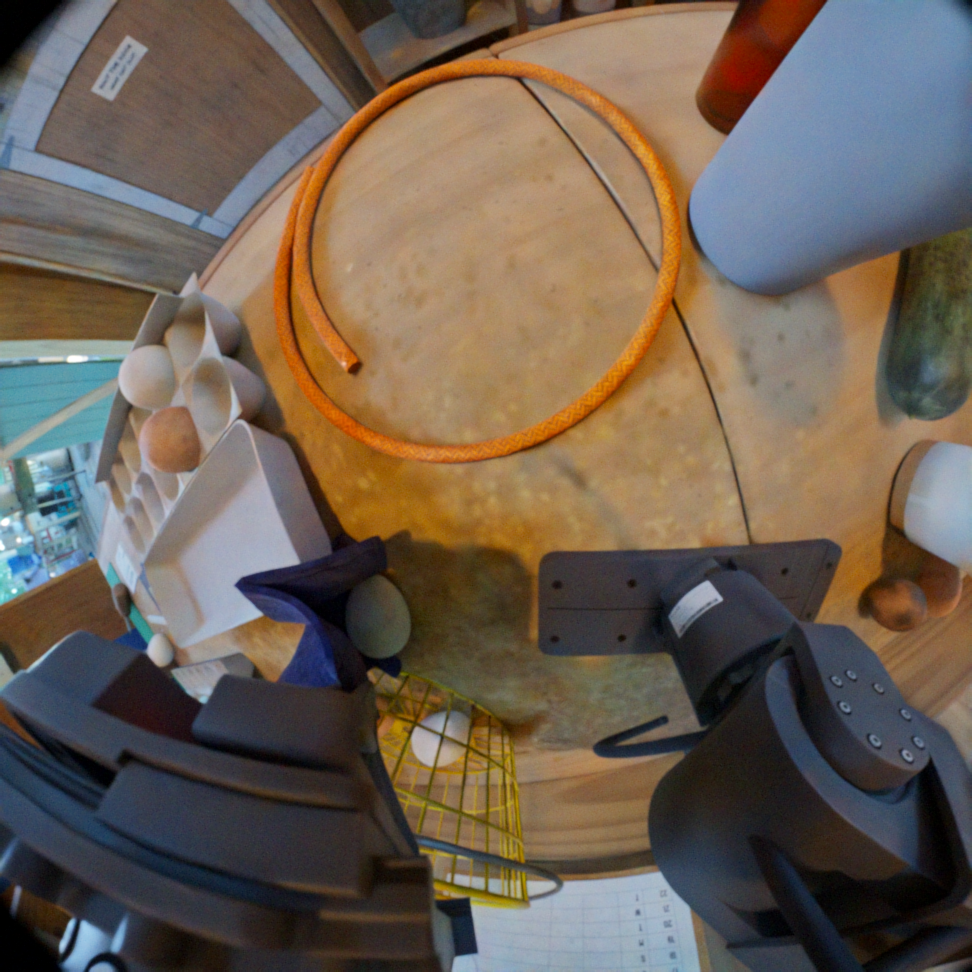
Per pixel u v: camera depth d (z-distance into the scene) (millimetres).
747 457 130
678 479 138
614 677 179
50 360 891
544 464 143
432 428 143
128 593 271
